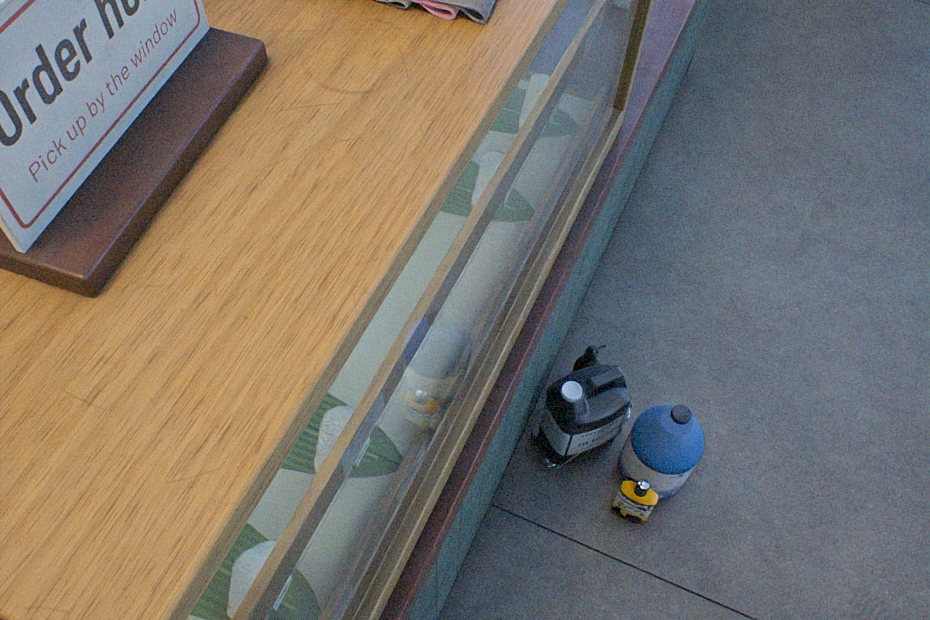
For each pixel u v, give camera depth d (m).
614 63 1.211
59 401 0.349
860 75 2.607
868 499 1.821
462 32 0.490
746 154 2.401
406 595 0.780
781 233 2.239
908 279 2.162
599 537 1.759
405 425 0.834
